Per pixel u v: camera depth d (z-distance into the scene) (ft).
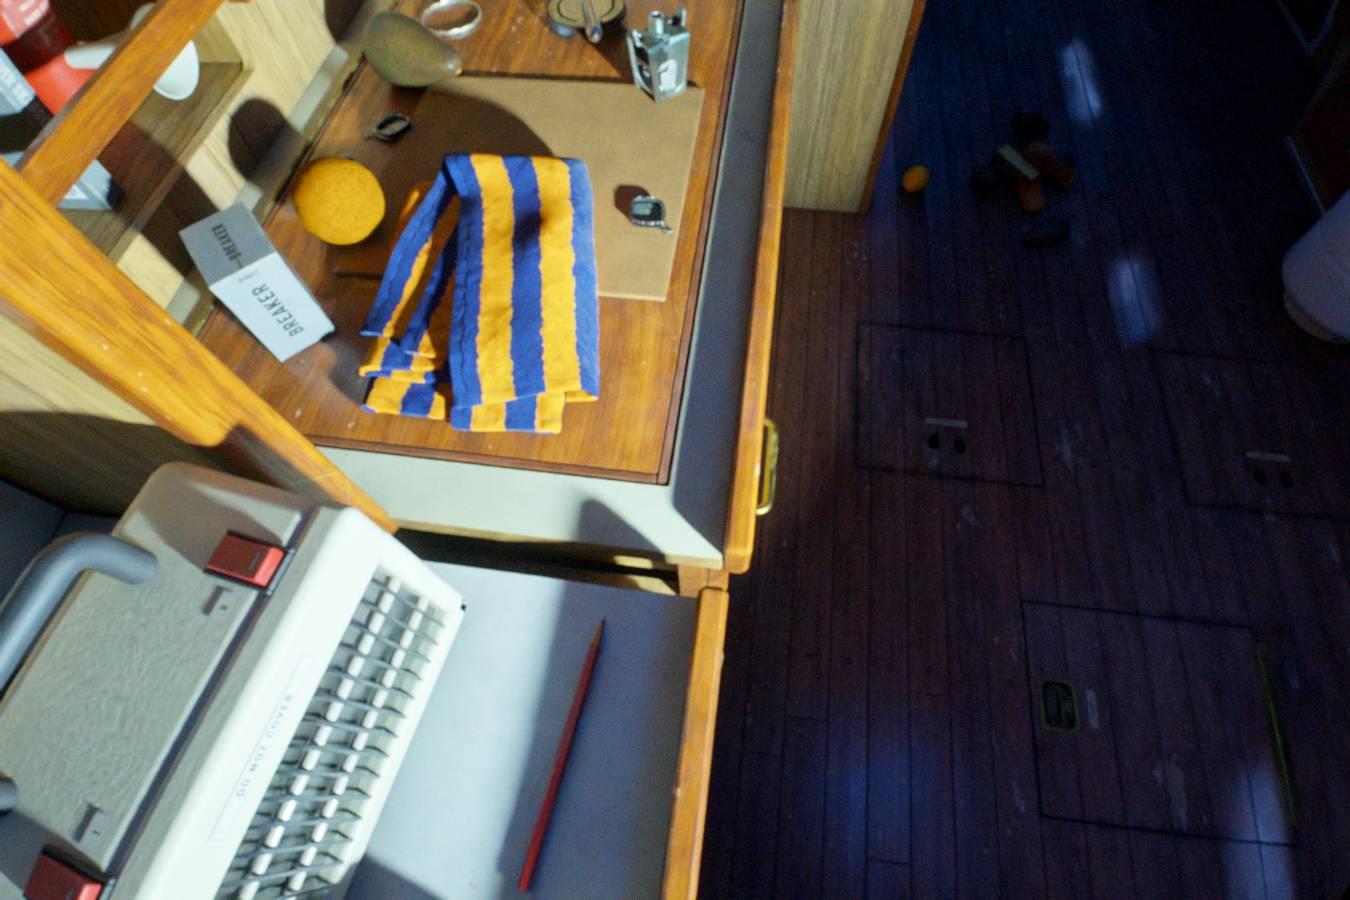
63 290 0.720
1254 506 4.220
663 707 1.283
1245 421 4.513
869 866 3.389
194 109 1.951
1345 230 4.235
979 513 4.272
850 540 4.221
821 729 3.707
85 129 1.483
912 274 5.232
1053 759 3.585
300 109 2.216
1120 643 3.856
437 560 1.777
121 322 0.795
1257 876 3.275
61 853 0.702
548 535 1.459
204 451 0.996
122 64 1.550
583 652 1.338
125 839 0.719
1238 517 4.188
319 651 0.889
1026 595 4.012
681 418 1.586
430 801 1.220
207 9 1.770
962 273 5.219
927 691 3.778
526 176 1.803
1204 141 5.857
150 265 1.752
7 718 0.780
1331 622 3.854
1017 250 5.313
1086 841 3.400
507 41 2.352
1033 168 5.459
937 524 4.248
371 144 2.112
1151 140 5.881
